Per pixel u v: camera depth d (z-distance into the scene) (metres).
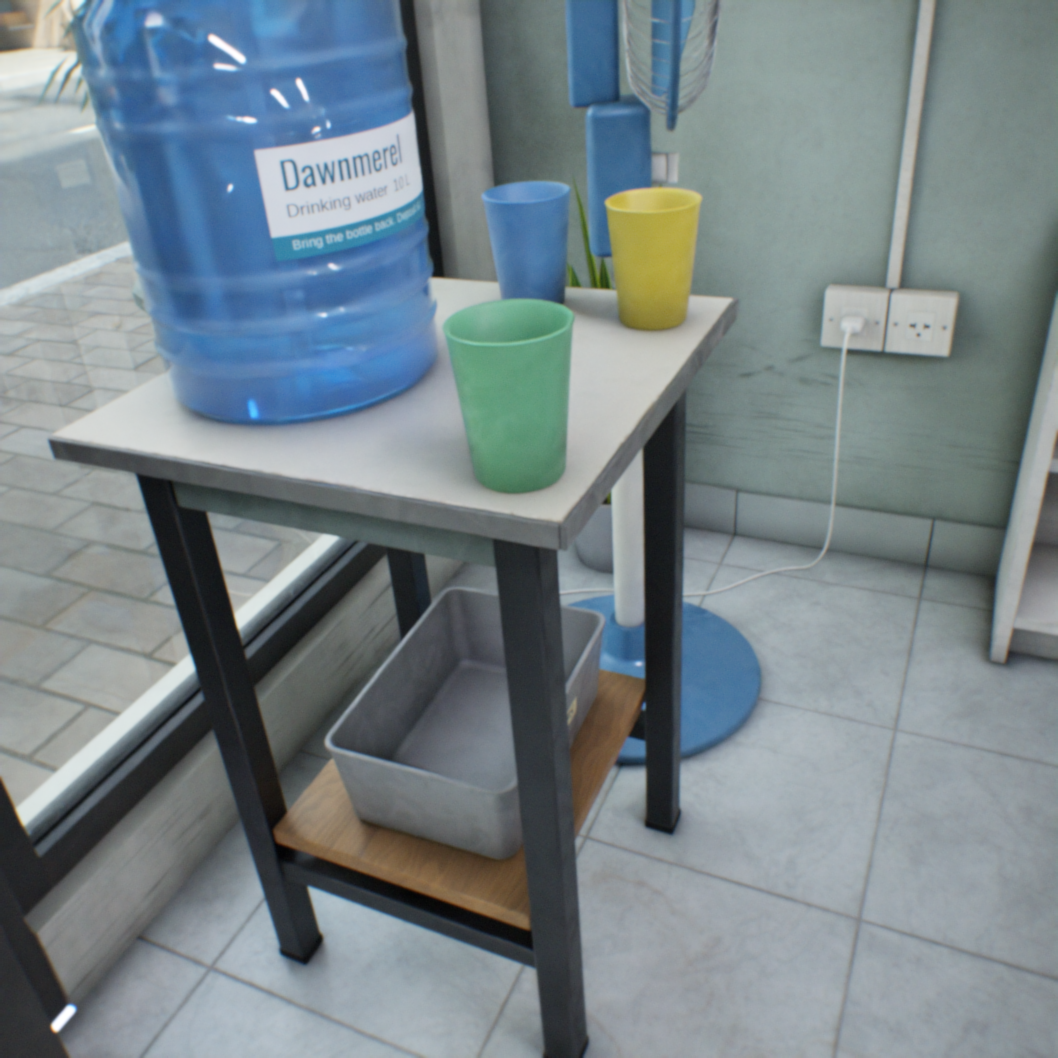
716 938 1.017
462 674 1.094
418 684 1.025
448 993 0.987
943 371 1.403
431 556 1.554
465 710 1.043
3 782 0.911
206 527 0.782
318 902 1.092
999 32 1.181
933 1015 0.930
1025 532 1.242
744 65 1.315
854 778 1.189
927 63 1.227
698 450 1.630
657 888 1.075
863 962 0.982
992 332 1.350
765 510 1.625
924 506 1.514
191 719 1.134
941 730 1.246
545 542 0.565
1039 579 1.370
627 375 0.730
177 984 1.018
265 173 0.606
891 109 1.268
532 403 0.553
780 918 1.032
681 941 1.017
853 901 1.043
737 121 1.353
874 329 1.384
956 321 1.362
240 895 1.108
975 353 1.373
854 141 1.305
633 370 0.737
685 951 1.007
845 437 1.512
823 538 1.605
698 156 1.398
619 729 1.007
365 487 0.610
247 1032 0.967
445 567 1.605
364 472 0.627
